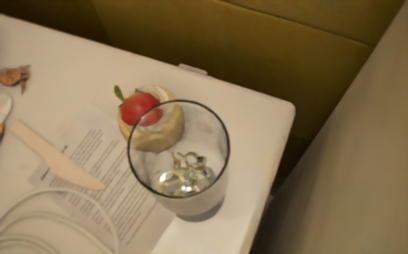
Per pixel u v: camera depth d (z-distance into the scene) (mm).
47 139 454
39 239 411
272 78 548
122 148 444
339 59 443
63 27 649
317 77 499
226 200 417
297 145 756
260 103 456
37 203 426
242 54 518
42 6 601
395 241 161
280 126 444
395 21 297
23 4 619
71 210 421
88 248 405
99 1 523
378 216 194
